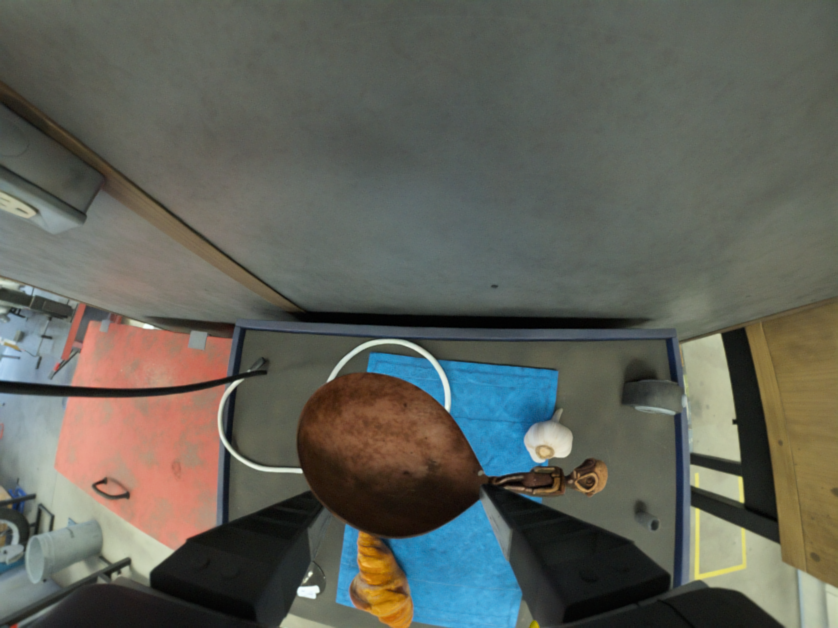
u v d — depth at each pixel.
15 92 0.053
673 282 0.218
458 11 0.057
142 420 0.419
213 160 0.118
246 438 0.326
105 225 0.166
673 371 0.281
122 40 0.051
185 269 0.268
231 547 0.053
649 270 0.203
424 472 0.118
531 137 0.104
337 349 0.357
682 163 0.092
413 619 0.218
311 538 0.064
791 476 0.228
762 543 0.659
